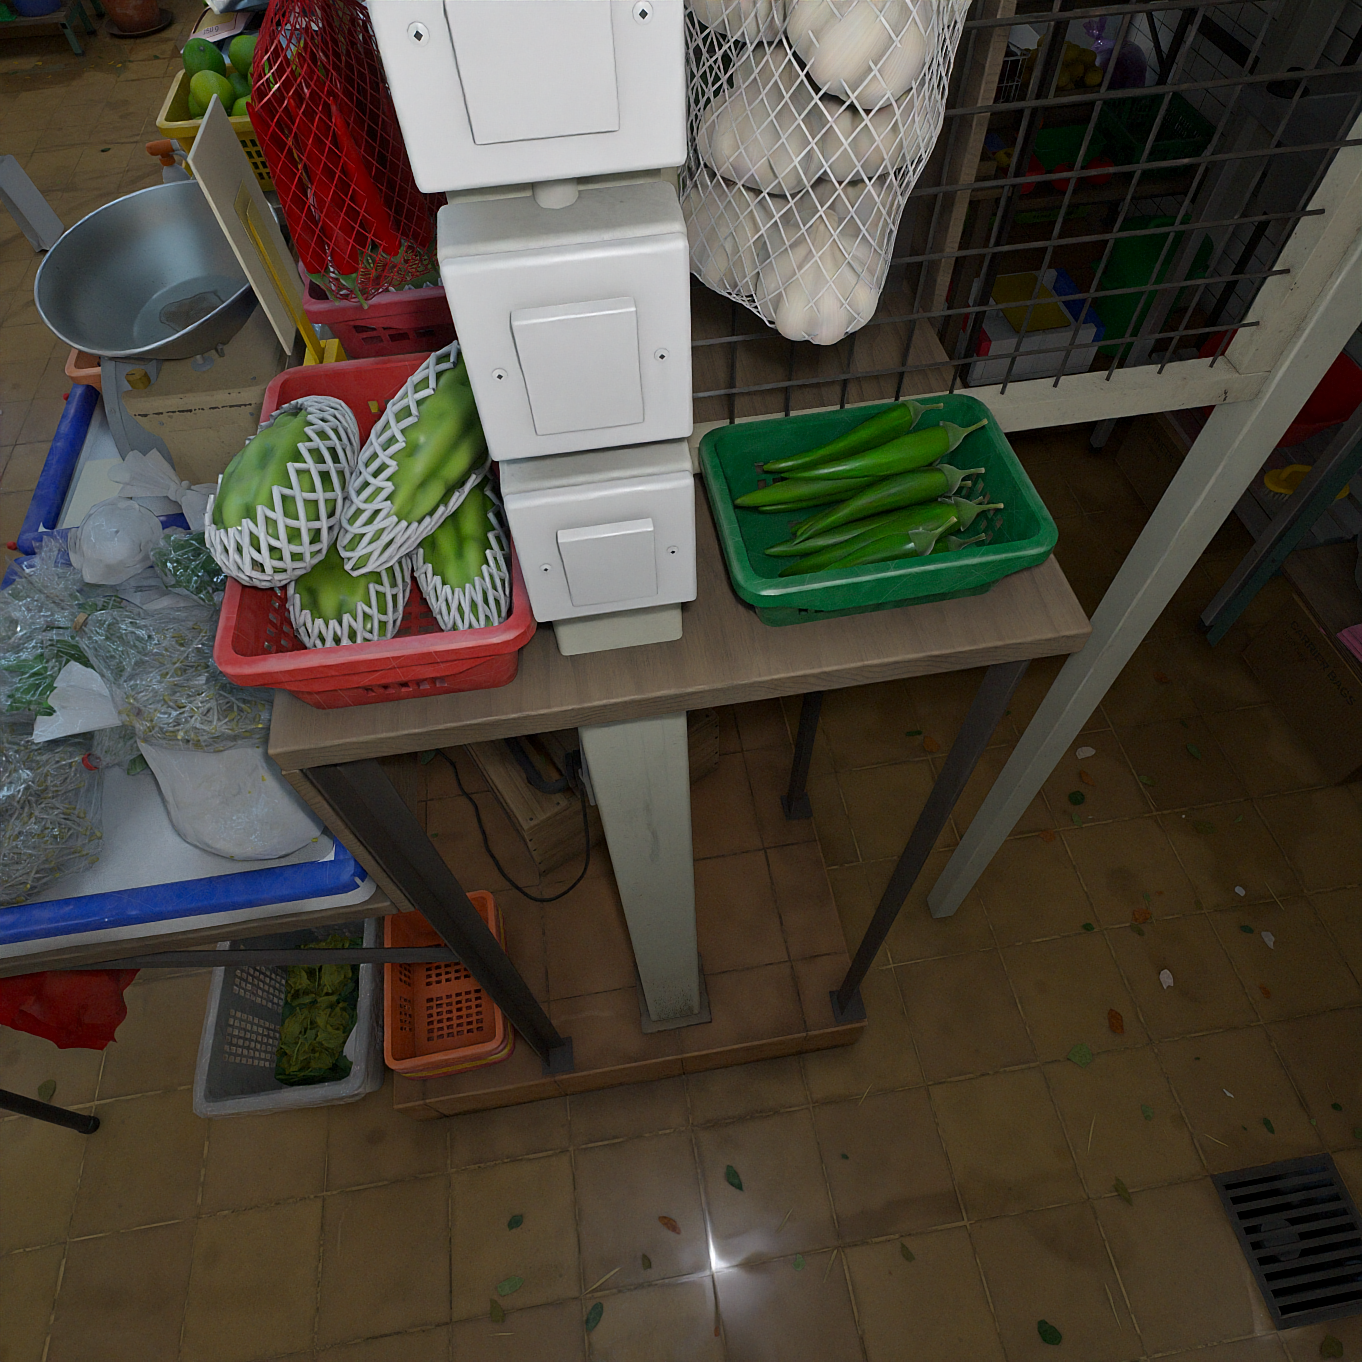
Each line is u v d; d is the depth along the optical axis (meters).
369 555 0.497
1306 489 1.624
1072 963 1.571
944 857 1.690
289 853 0.715
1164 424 2.085
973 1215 1.360
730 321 0.748
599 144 0.269
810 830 1.568
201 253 0.894
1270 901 1.624
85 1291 1.336
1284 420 0.671
